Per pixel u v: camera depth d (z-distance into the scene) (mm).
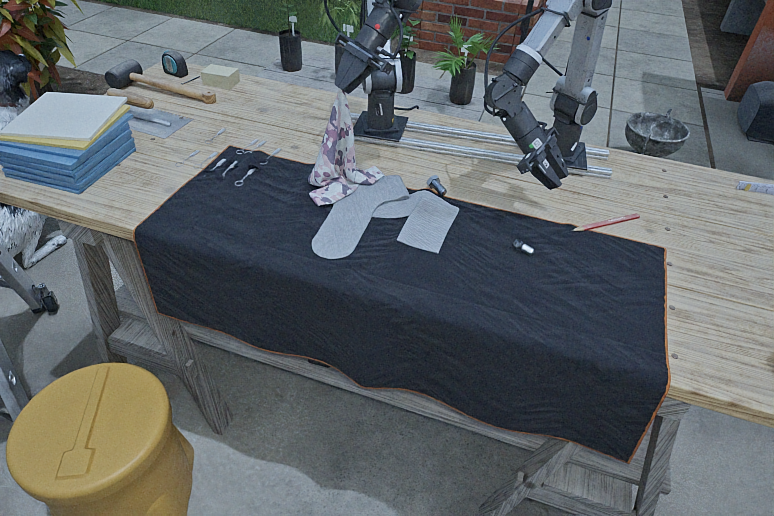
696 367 915
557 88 1272
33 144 1190
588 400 970
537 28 1063
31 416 1302
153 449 1270
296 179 1274
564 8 1037
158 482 1358
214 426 1688
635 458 1322
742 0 4517
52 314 2052
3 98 2008
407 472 1651
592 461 1311
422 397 1425
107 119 1256
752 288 1064
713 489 1651
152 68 1690
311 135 1428
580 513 1319
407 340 1035
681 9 5092
